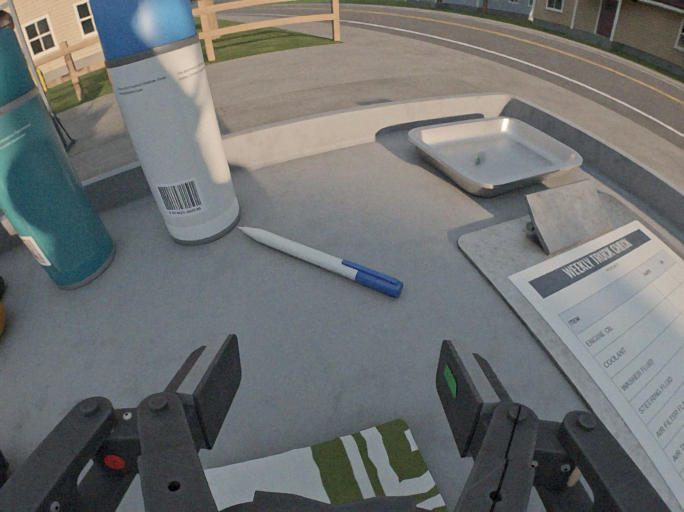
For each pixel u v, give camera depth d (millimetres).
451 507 124
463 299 209
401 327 197
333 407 164
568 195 245
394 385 170
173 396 78
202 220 245
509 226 254
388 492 127
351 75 3600
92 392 168
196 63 181
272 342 193
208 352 101
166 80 170
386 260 237
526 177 270
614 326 178
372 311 206
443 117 400
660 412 132
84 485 64
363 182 313
